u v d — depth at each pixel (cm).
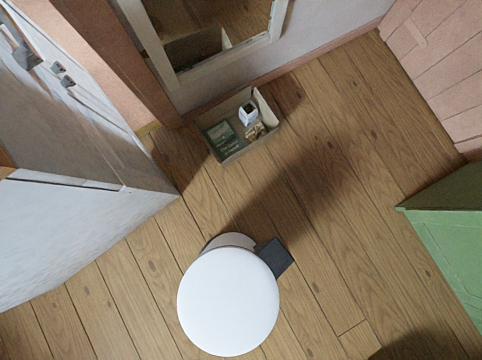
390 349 96.5
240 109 97.4
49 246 52.5
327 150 107.5
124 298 96.0
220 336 55.2
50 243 51.4
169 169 104.0
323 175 105.8
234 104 98.2
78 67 95.0
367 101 111.5
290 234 101.8
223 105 93.5
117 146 67.3
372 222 103.6
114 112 100.1
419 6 94.1
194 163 104.7
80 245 67.4
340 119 109.8
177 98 86.5
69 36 111.2
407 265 101.5
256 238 101.1
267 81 110.1
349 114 110.3
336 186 105.3
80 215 49.2
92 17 44.1
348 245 101.8
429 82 105.5
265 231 101.6
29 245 45.3
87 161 43.5
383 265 101.2
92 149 49.6
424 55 101.7
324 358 95.3
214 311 55.8
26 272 56.9
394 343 96.9
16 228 37.0
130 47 54.4
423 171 107.6
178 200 102.2
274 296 57.2
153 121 106.6
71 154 39.9
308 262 100.4
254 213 102.5
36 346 92.5
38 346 92.6
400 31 106.0
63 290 95.7
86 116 61.9
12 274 52.1
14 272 51.8
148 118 106.9
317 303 98.2
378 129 109.7
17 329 93.2
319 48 106.6
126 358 93.0
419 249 102.6
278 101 110.1
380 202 104.9
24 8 112.5
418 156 108.5
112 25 47.5
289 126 108.5
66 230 51.1
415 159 108.3
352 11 93.0
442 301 99.8
